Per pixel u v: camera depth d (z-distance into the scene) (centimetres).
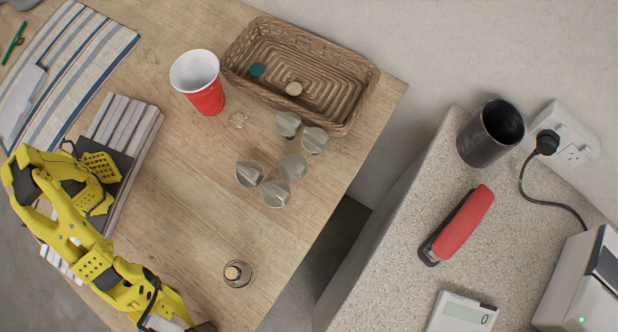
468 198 47.8
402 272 48.2
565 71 35.7
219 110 58.7
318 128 53.2
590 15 26.1
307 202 54.1
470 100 54.3
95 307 47.9
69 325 123.0
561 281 42.0
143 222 53.1
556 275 44.6
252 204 54.1
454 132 55.7
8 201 143.7
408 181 70.4
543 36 34.4
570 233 48.8
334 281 103.9
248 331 47.4
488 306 43.5
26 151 26.1
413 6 45.3
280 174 55.7
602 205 48.2
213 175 55.8
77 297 128.3
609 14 23.8
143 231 52.6
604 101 33.3
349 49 63.0
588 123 38.7
